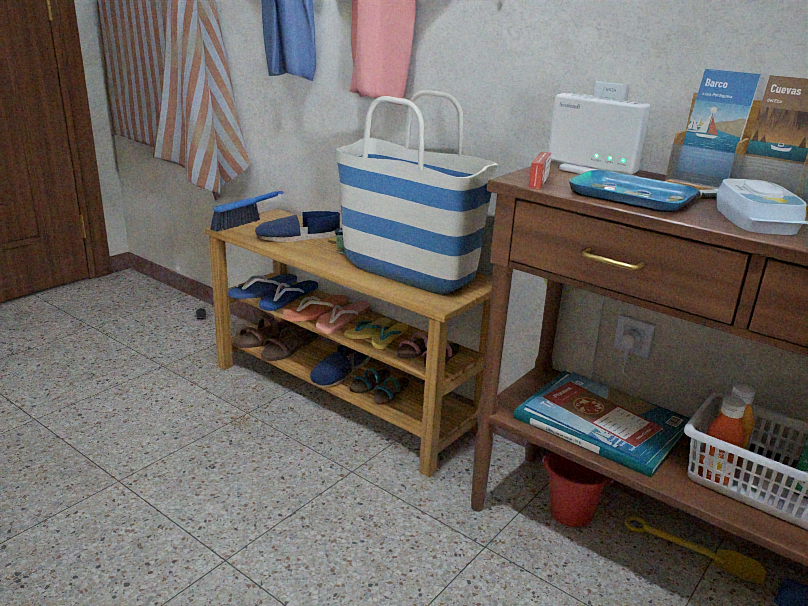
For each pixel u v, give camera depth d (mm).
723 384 1565
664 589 1517
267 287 2183
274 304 2073
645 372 1672
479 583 1506
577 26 1530
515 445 1960
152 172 2685
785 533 1288
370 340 1928
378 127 1948
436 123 1826
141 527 1612
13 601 1416
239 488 1746
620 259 1276
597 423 1528
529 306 1817
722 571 1573
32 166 2552
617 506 1750
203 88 2143
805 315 1116
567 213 1313
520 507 1729
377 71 1814
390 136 1931
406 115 1878
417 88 1831
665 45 1432
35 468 1784
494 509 1718
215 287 2149
